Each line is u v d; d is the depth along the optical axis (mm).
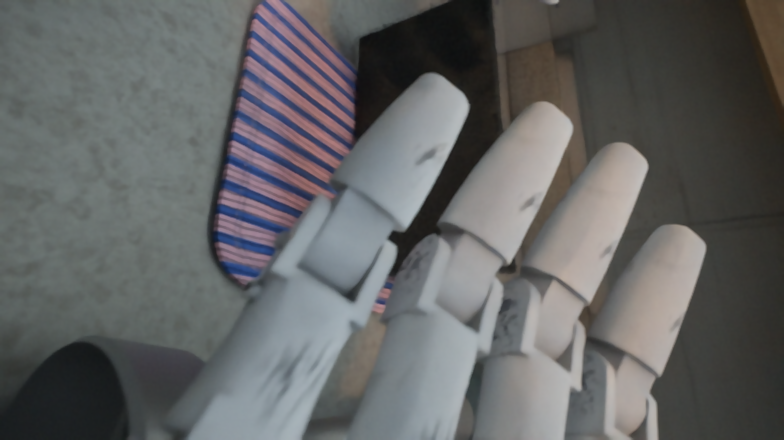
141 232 135
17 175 109
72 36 126
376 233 58
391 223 59
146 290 134
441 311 59
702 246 82
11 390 102
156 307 136
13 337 104
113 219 128
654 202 559
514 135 71
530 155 69
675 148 566
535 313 69
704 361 481
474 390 241
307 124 213
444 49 229
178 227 147
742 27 569
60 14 124
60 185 118
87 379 106
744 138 528
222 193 161
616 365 75
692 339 493
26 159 112
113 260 127
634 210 568
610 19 675
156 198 141
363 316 52
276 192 186
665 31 622
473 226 65
